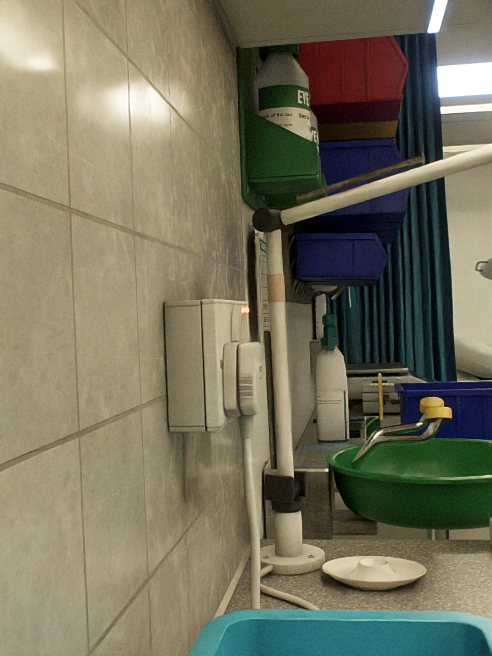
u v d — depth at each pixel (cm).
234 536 74.6
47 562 30.8
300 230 153.7
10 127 28.9
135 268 44.6
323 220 139.7
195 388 50.3
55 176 33.1
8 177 28.6
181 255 56.4
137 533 43.1
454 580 71.6
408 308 246.4
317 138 116.6
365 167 132.0
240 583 73.1
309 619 44.9
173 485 51.6
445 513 92.5
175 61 56.6
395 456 118.9
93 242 37.6
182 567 53.3
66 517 33.0
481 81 404.1
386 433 109.3
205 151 66.9
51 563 31.2
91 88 38.1
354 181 72.9
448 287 249.3
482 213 578.3
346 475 100.2
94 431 36.8
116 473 39.9
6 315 28.1
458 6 76.7
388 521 96.4
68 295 34.2
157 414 48.3
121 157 42.7
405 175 69.7
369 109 136.7
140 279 45.6
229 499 72.6
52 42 33.3
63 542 32.6
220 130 74.9
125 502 41.2
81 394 35.3
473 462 116.3
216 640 42.3
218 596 65.7
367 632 44.4
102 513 37.5
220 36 76.8
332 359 150.7
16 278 29.0
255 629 45.3
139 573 43.2
